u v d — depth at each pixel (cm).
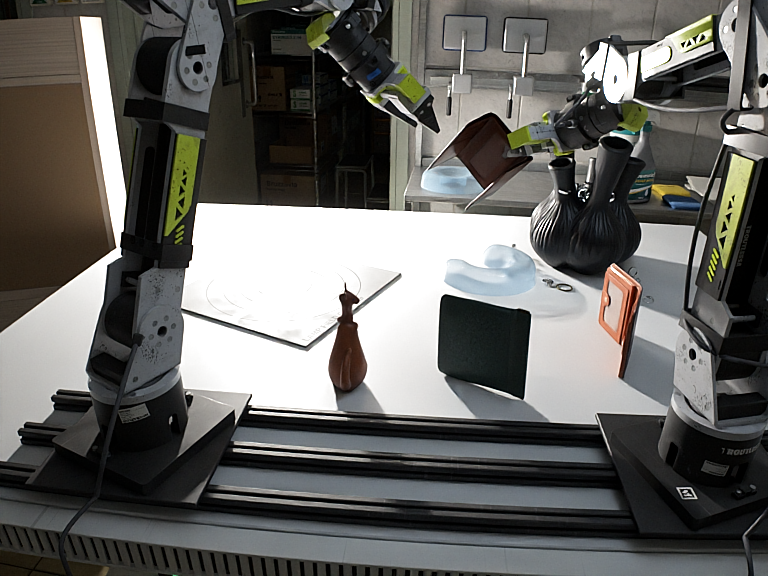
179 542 53.1
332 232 133.6
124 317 56.1
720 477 54.4
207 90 55.6
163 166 59.1
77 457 57.6
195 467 58.5
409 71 189.6
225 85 271.6
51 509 55.7
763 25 43.8
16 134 115.4
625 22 177.2
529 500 59.0
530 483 60.8
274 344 86.9
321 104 373.9
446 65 188.9
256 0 57.2
